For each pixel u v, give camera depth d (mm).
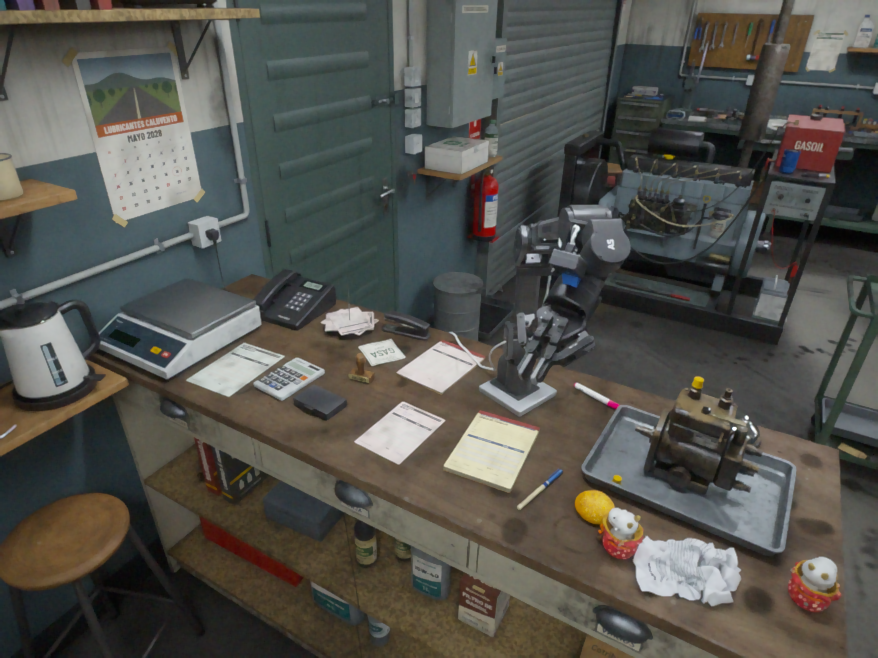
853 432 2517
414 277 3180
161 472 1869
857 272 4463
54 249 1481
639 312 3848
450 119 2795
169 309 1608
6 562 1381
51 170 1426
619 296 3879
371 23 2320
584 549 1034
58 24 1356
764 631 903
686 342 3515
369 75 2395
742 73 5271
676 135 3812
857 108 4759
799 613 930
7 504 1548
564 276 859
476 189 3432
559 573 998
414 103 2660
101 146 1515
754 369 3264
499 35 3155
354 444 1271
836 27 4808
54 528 1470
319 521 1600
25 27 1300
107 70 1477
